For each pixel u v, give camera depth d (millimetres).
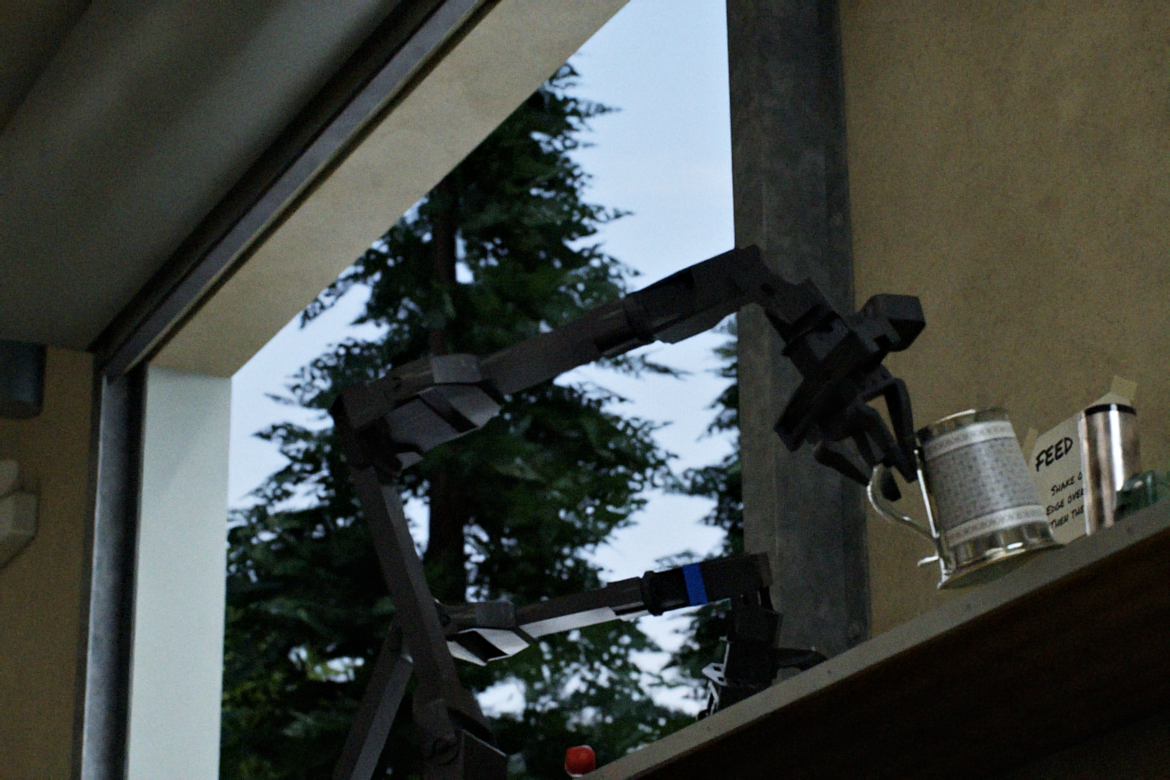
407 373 2221
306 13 4821
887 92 3517
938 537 2120
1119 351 2989
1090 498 2265
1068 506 3024
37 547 6802
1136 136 3025
